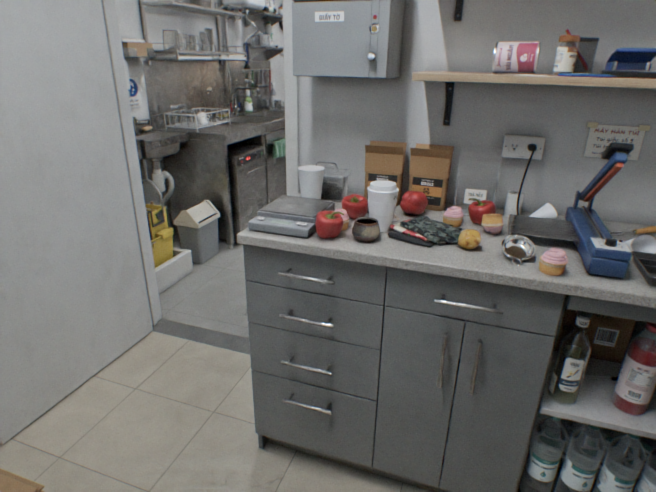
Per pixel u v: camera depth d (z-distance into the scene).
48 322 1.767
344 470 1.589
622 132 1.348
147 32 3.091
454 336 1.210
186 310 2.584
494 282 1.087
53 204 1.712
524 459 1.302
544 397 1.254
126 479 1.539
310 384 1.452
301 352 1.411
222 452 1.654
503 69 1.264
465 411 1.286
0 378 1.610
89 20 1.738
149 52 2.963
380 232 1.321
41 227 1.679
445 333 1.212
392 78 1.518
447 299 1.178
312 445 1.548
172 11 3.294
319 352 1.387
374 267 1.216
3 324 1.593
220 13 3.664
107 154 1.921
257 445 1.687
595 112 1.356
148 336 2.338
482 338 1.185
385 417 1.393
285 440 1.584
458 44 1.414
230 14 3.730
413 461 1.420
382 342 1.296
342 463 1.607
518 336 1.148
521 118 1.430
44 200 1.674
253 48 4.252
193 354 2.202
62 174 1.730
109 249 2.010
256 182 3.546
